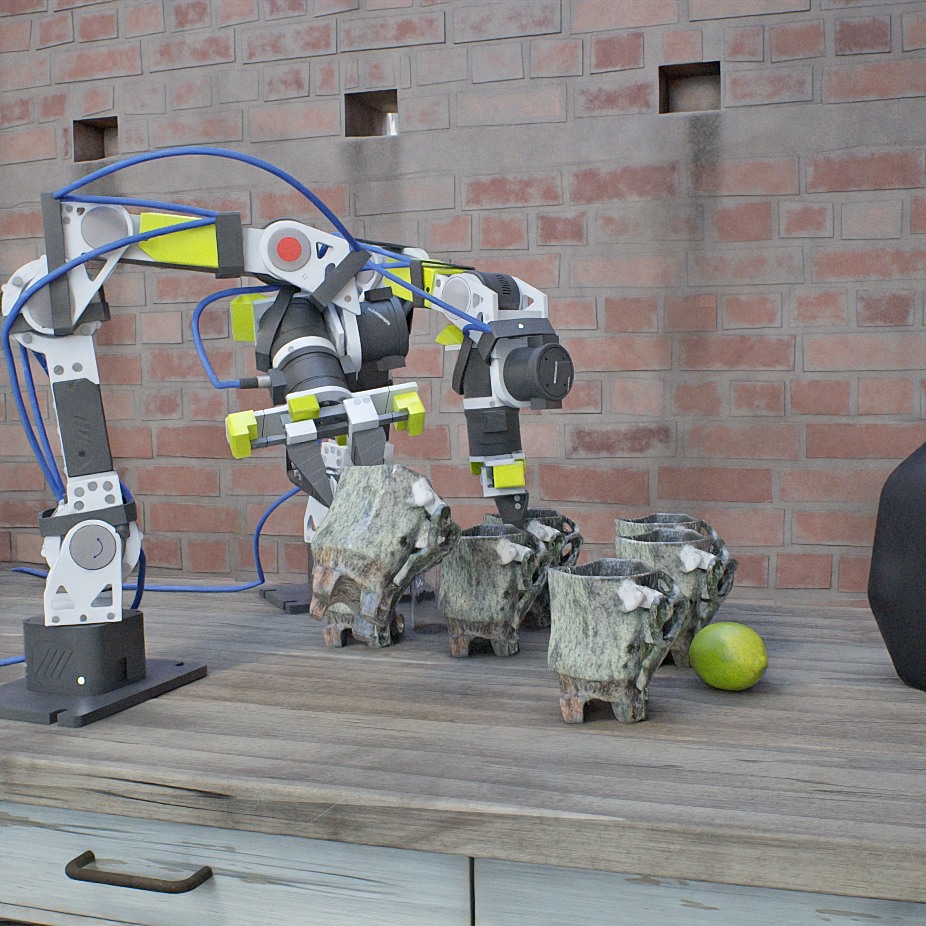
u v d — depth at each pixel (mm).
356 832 813
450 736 933
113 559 1033
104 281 1083
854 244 2437
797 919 777
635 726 950
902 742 894
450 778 839
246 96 2814
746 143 2483
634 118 2549
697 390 2555
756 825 742
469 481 2723
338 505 995
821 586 2508
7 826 960
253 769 863
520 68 2612
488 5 2622
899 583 1021
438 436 2738
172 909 919
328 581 952
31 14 2976
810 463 2498
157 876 921
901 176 2397
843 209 2435
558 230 2616
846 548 2489
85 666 1023
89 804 878
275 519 2876
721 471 2553
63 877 948
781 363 2496
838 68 2416
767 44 2456
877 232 2419
